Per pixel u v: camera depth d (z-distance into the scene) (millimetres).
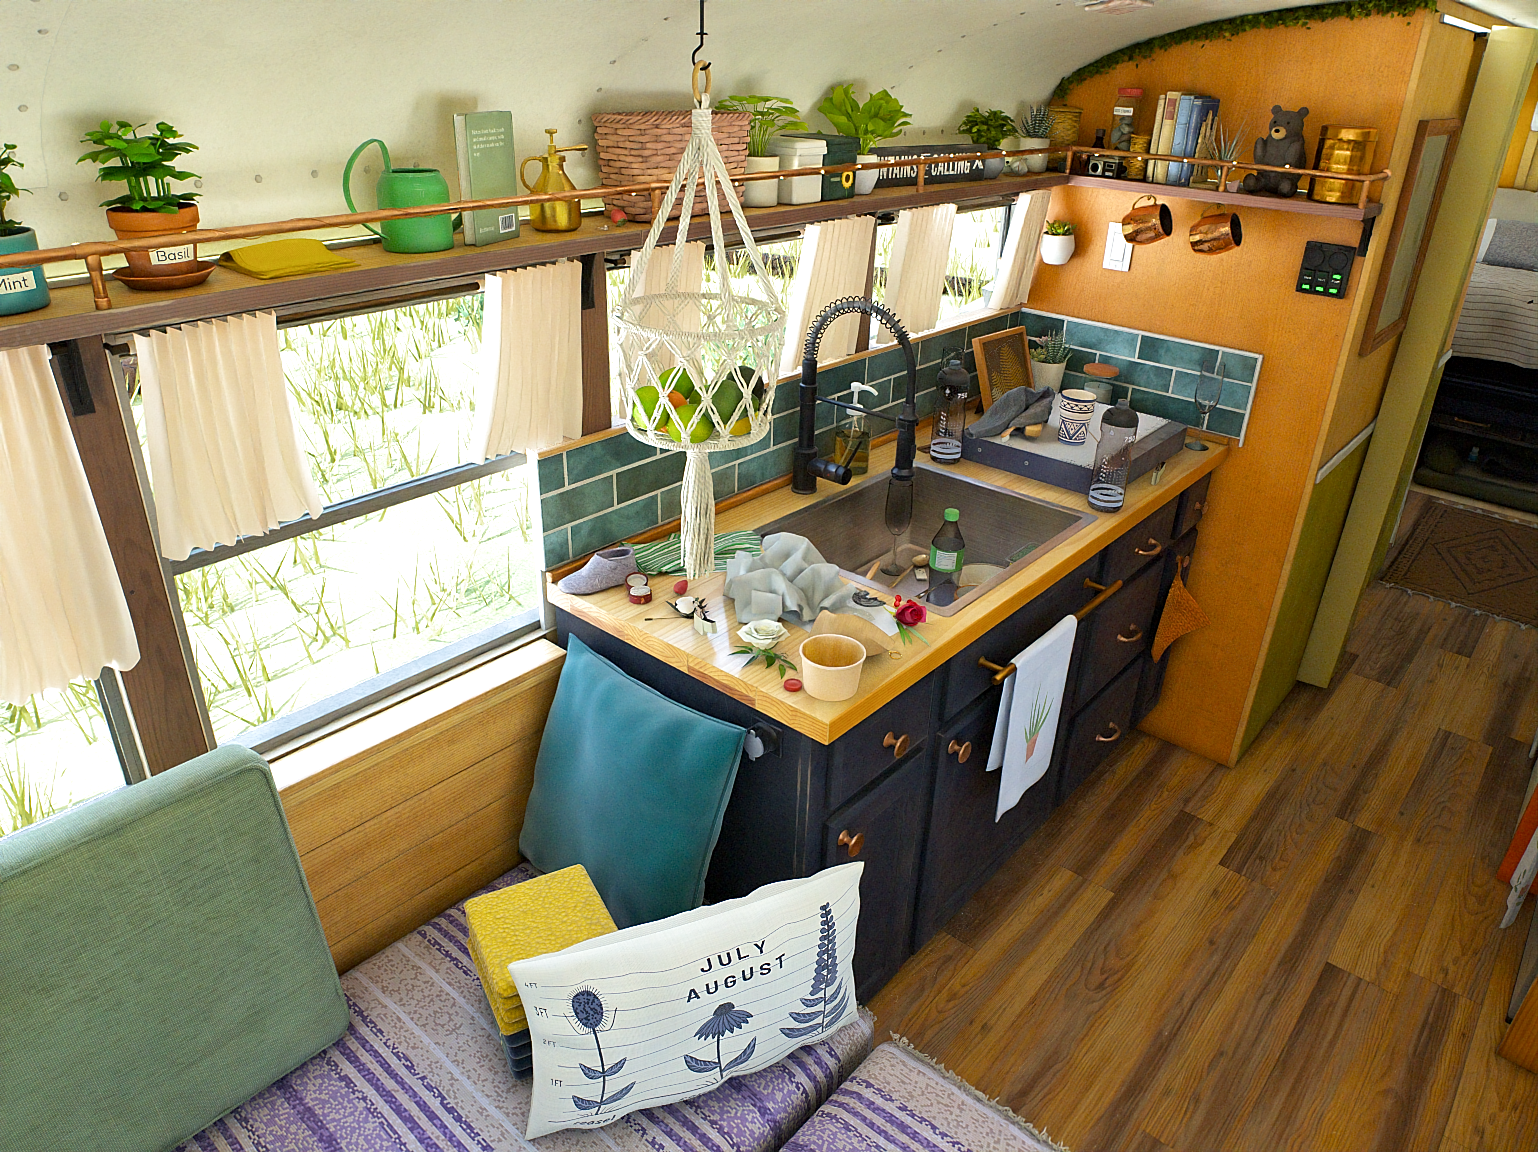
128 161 1151
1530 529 4480
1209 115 2308
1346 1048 2064
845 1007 1509
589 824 1664
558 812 1726
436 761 1675
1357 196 2158
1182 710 2947
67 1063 1189
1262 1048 2064
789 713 1527
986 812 2173
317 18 1102
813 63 1823
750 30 1571
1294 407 2482
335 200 1354
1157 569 2526
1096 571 2252
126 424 1263
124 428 1244
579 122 1591
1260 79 2295
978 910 2398
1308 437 2483
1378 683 3320
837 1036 1549
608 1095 1329
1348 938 2333
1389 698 3241
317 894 1575
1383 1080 1996
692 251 1788
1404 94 2124
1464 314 4461
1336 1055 2049
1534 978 1980
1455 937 2337
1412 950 2301
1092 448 2374
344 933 1640
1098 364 2730
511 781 1822
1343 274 2305
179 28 1025
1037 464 2329
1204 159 2282
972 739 1984
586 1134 1383
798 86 1885
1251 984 2212
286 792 1470
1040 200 2649
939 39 1926
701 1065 1371
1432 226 2607
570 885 1540
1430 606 3811
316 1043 1446
